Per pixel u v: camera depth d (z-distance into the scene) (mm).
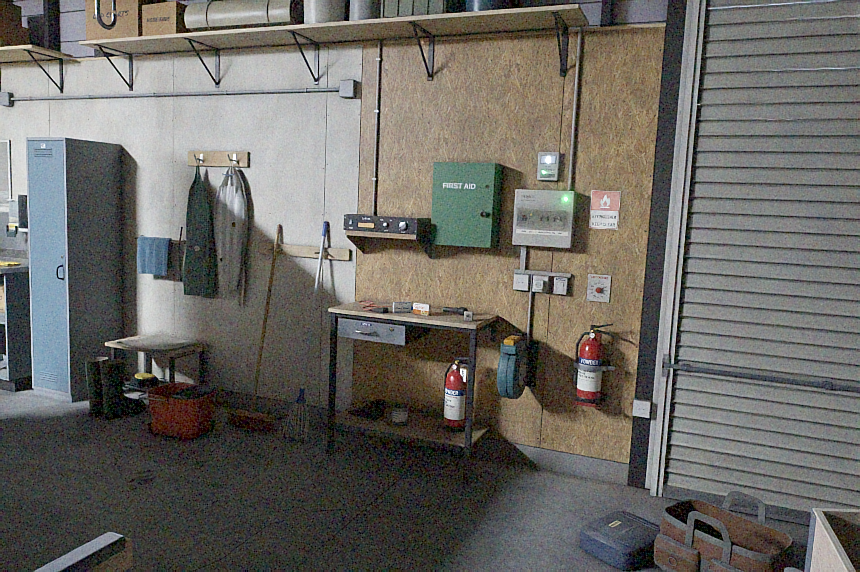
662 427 3372
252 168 4268
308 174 4110
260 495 3216
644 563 2747
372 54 3868
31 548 2652
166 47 4305
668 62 3254
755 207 3135
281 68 4115
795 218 3082
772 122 3076
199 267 4449
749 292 3187
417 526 2976
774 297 3138
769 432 3205
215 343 4518
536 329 3637
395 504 3185
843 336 3043
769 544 2592
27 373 4724
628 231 3401
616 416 3511
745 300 3188
